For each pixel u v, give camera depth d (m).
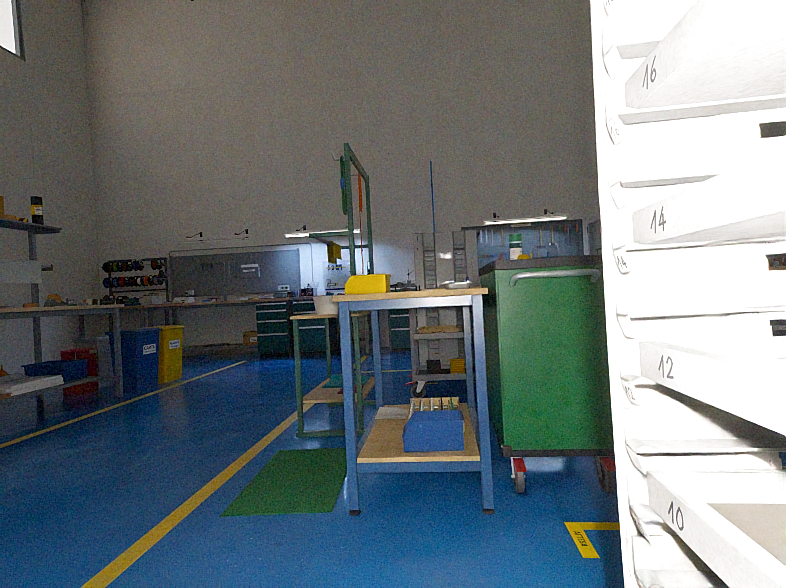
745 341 0.316
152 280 7.702
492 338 2.134
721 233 0.256
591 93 7.304
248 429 3.104
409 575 1.406
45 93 7.207
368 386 3.229
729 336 0.337
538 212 7.383
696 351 0.264
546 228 7.358
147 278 7.731
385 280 1.804
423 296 1.758
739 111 0.320
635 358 0.327
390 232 7.600
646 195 0.342
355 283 1.822
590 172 7.309
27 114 6.872
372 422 2.373
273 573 1.456
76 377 4.309
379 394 2.622
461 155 7.490
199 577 1.461
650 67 0.285
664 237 0.278
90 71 8.057
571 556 1.465
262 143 7.790
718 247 0.338
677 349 0.275
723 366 0.228
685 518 0.275
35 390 3.834
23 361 6.575
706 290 0.323
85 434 3.230
